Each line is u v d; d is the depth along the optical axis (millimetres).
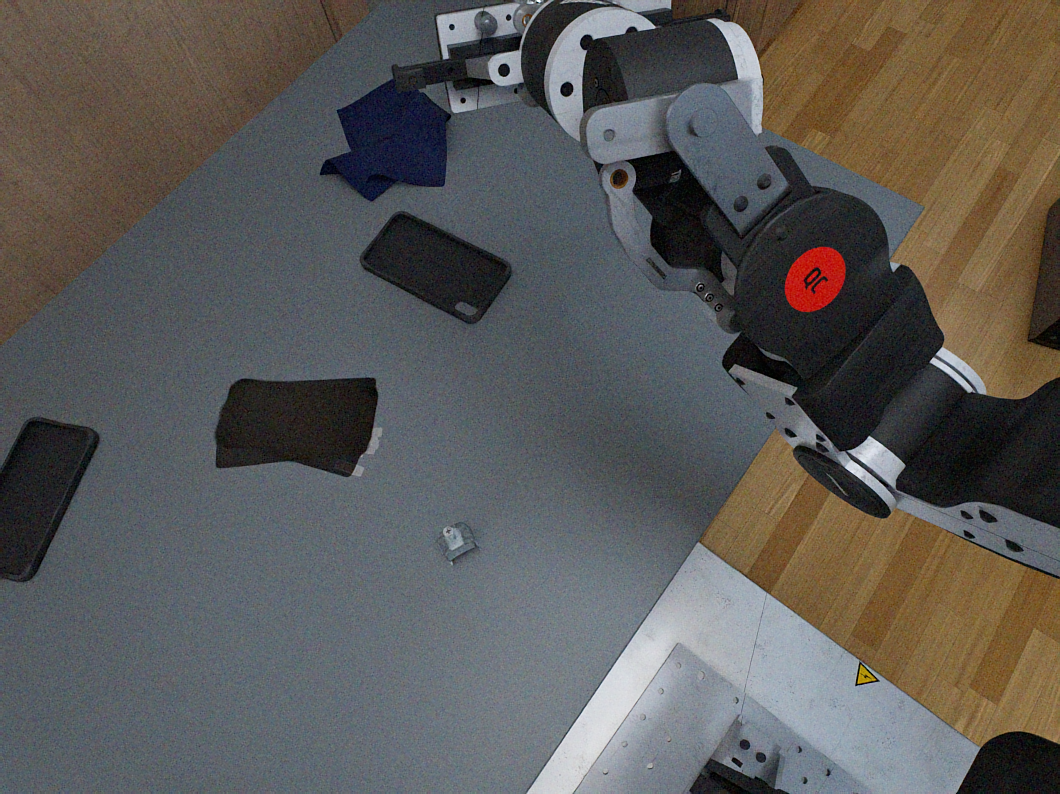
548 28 316
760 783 556
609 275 767
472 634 634
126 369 763
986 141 1658
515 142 846
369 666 630
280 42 1063
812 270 274
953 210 1593
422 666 627
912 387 354
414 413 721
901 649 1254
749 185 253
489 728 604
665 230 339
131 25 871
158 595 667
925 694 1224
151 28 893
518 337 746
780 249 267
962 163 1639
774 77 1776
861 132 1693
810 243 269
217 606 659
